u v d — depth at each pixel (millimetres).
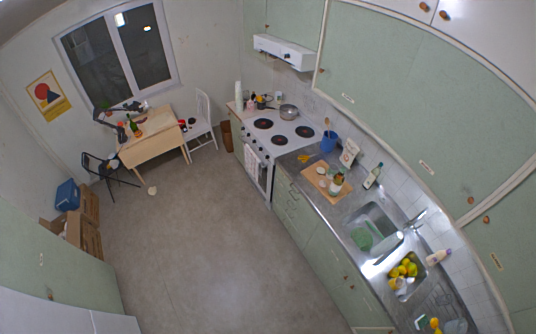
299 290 1911
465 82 372
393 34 514
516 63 161
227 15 1750
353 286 1295
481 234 533
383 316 1069
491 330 656
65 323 787
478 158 454
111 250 2095
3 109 896
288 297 1879
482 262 538
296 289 1917
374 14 515
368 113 884
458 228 631
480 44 238
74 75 1431
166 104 2419
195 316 1780
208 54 2116
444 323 889
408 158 778
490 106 328
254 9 1088
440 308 944
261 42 1129
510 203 375
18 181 1167
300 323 1750
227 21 1822
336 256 1379
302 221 1671
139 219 2309
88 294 1249
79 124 1855
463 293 900
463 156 514
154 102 2295
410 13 379
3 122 922
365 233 1409
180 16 1528
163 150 2255
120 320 1411
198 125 2488
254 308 1830
